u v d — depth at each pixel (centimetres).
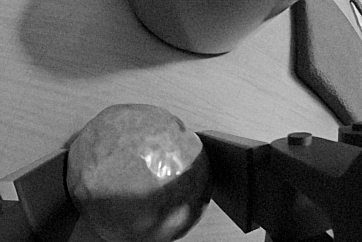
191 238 7.2
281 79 10.7
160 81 8.0
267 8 5.0
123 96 7.3
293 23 13.0
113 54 7.5
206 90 8.7
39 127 5.9
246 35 7.2
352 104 11.3
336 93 10.5
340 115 12.2
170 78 8.2
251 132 9.1
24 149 5.5
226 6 5.1
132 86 7.5
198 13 5.7
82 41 7.1
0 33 5.5
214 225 7.6
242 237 8.0
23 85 5.9
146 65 7.9
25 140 5.6
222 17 5.7
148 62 7.9
